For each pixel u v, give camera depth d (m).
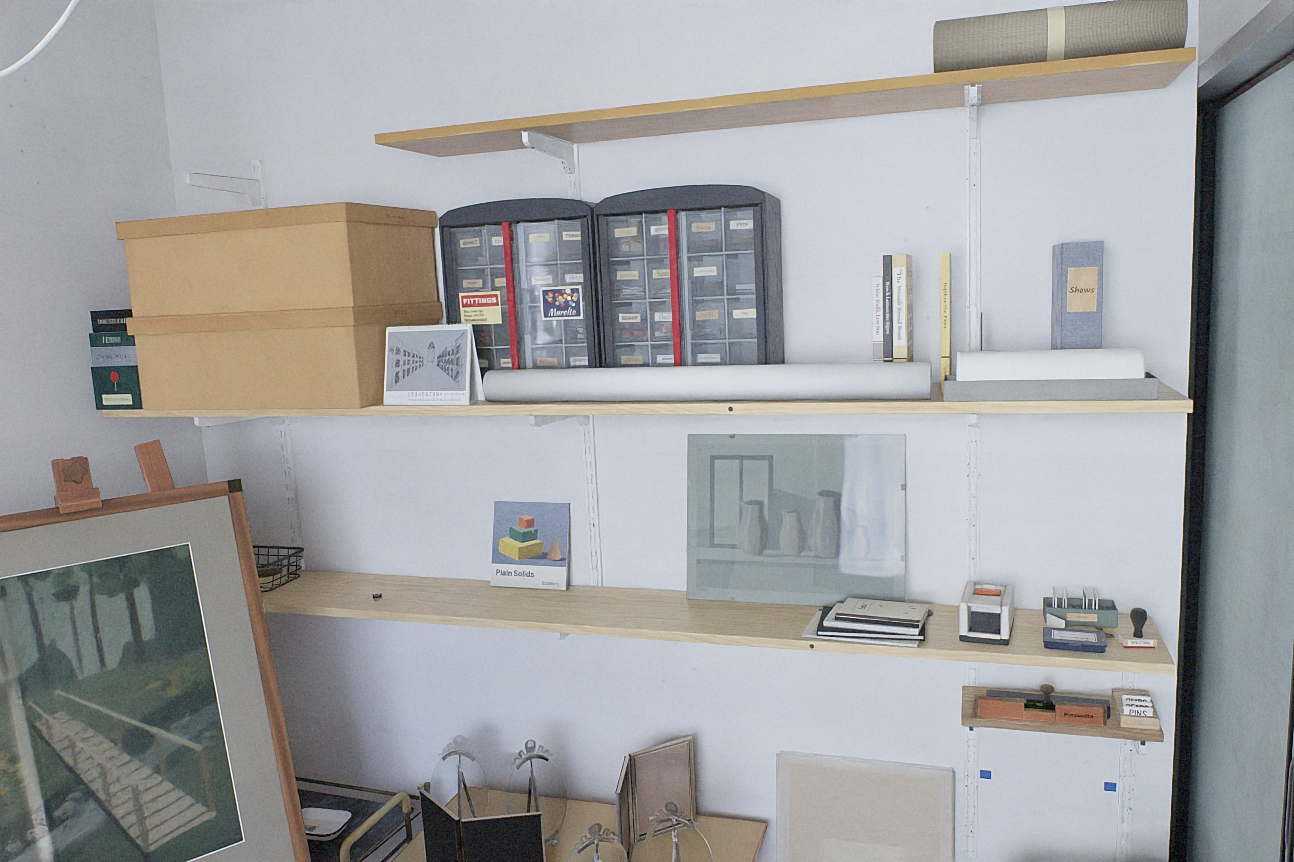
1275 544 1.431
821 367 1.620
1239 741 1.616
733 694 2.062
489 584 2.156
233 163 2.238
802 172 1.848
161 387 1.981
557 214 1.831
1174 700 1.791
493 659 2.232
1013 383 1.518
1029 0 1.682
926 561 1.892
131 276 1.959
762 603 1.942
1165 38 1.430
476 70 2.018
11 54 1.901
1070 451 1.779
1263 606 1.489
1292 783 1.144
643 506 2.057
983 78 1.499
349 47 2.100
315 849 2.054
